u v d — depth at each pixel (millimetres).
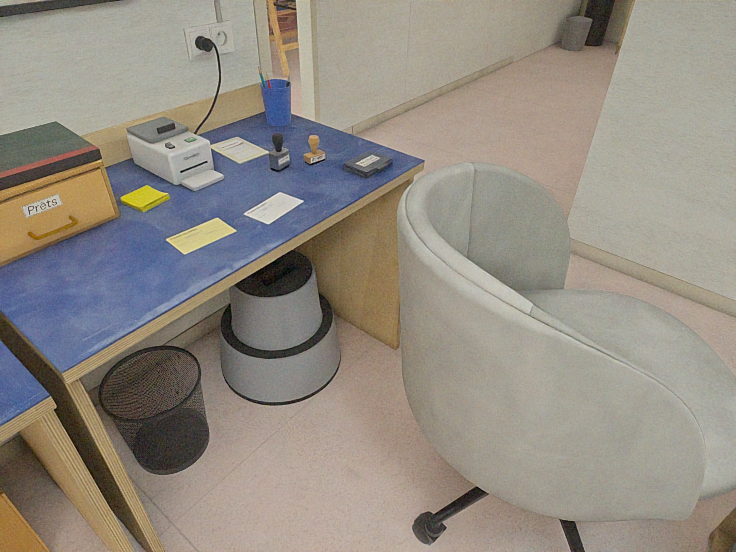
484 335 755
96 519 1023
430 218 977
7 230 957
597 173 2144
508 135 3497
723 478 937
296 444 1547
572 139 3470
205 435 1559
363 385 1735
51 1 1090
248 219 1138
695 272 2080
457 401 873
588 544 1334
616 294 1343
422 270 803
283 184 1272
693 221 1994
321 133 1533
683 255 2079
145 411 1548
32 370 1018
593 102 4079
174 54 1374
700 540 1350
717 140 1818
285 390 1623
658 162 1974
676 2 1708
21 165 974
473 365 801
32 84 1142
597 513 873
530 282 1377
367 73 3280
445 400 901
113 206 1112
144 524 1130
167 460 1490
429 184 950
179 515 1367
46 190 983
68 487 1124
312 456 1517
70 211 1036
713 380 1100
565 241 1293
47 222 1009
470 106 3933
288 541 1321
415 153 3227
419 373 954
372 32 3160
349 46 3049
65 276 962
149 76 1345
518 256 1306
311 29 2758
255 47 1570
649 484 832
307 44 2823
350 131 3372
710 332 1987
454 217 1092
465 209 1116
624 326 1231
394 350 1868
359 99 3323
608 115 2009
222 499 1405
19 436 1463
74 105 1228
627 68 1891
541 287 1393
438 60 3876
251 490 1428
